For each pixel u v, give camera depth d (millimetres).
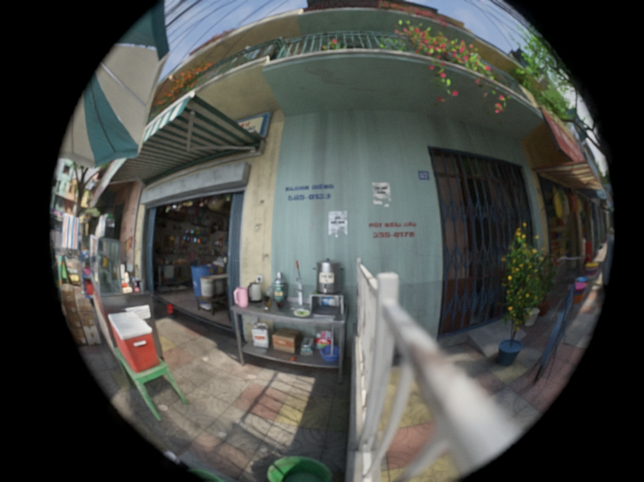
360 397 628
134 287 850
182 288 3681
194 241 4773
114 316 383
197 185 2198
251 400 848
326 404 933
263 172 2239
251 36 2377
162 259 3044
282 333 1639
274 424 631
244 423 558
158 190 2389
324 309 1646
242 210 2430
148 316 801
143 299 827
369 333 665
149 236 2710
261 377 1217
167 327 1536
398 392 163
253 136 2020
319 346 1645
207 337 1734
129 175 1840
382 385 275
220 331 2031
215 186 2210
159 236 3124
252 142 2211
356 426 411
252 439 420
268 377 1240
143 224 2627
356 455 229
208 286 2720
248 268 2053
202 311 2620
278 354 1444
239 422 551
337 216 2024
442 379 82
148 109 369
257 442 405
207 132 1604
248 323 1940
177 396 501
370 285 605
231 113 2279
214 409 584
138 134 496
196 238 4843
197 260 4929
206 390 766
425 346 142
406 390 158
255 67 1492
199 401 592
